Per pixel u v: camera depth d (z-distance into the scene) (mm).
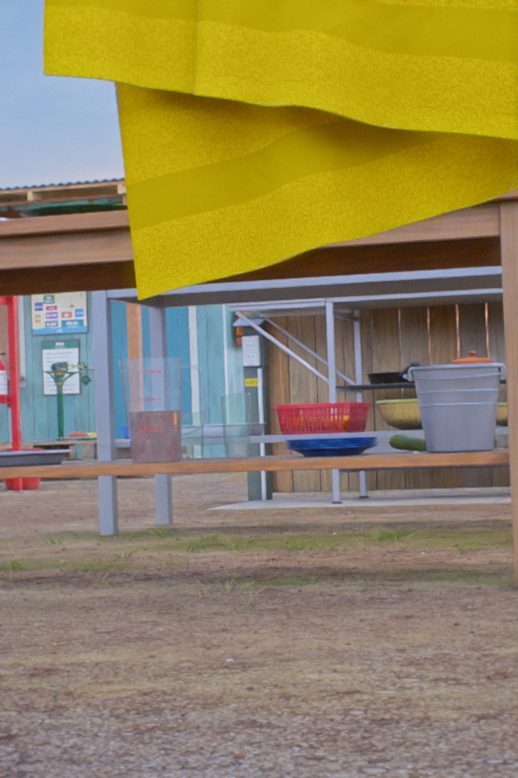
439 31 1318
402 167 1383
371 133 1397
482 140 1391
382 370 7264
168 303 5717
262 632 2563
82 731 1756
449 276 4921
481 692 1916
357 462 3226
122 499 8101
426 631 2501
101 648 2439
